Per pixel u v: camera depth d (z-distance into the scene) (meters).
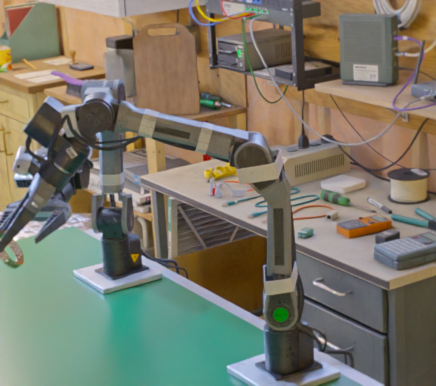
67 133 2.050
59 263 2.845
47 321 2.511
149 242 4.759
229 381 2.188
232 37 3.867
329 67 3.681
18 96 5.156
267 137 4.327
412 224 3.303
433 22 3.444
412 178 3.464
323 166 3.774
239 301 4.429
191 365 2.262
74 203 5.255
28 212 2.057
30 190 2.073
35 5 5.522
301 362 2.183
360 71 3.461
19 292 2.680
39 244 2.987
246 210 3.520
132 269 2.723
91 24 5.363
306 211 3.476
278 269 2.114
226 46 3.854
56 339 2.418
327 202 3.544
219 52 3.901
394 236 3.172
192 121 2.073
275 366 2.164
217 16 4.424
